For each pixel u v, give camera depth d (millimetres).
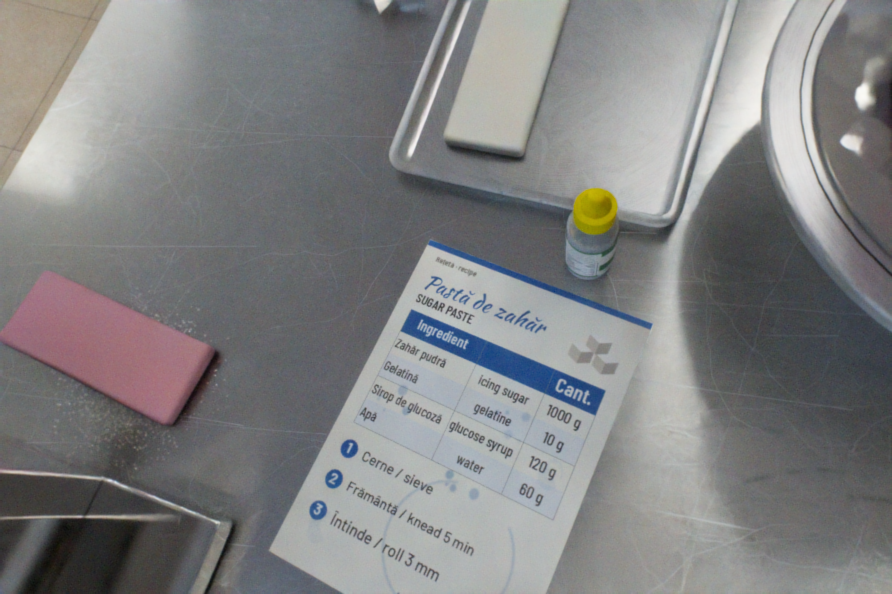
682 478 347
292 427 389
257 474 383
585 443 360
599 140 417
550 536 347
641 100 421
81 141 486
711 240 388
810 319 364
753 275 377
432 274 407
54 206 470
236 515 377
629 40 438
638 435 358
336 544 362
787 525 333
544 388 373
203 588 357
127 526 360
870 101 294
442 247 412
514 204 415
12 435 415
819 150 295
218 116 474
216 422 397
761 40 427
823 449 342
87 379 407
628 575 336
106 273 445
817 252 283
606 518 346
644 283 385
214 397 403
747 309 371
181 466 392
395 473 370
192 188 457
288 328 411
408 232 420
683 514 342
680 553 336
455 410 376
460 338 390
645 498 347
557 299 389
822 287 369
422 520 359
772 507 337
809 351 359
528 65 429
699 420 356
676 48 430
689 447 352
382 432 379
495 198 419
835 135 291
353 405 387
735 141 406
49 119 497
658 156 407
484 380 380
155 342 408
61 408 416
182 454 394
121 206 461
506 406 373
